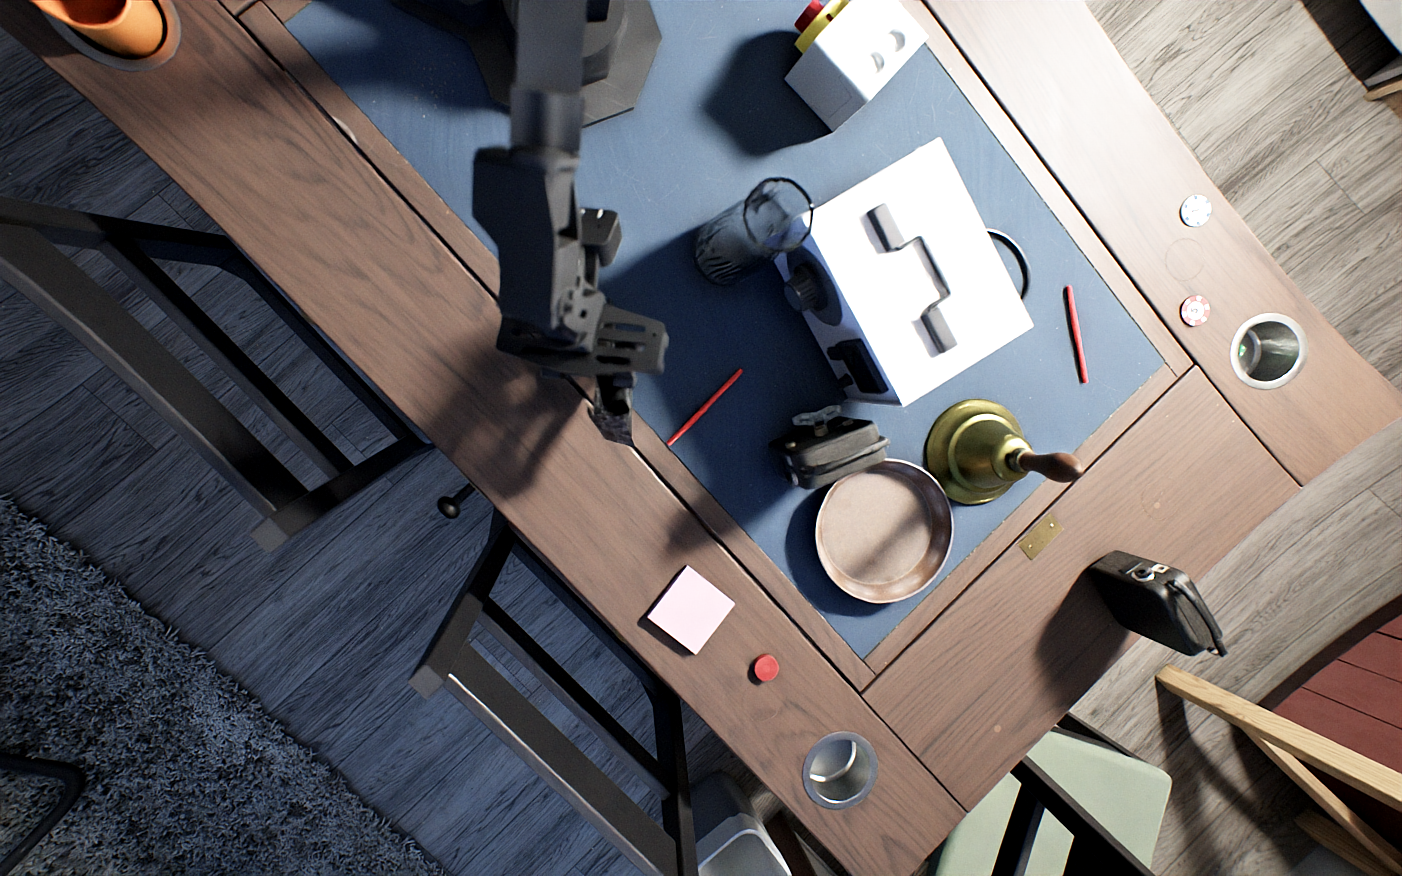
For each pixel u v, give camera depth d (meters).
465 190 0.797
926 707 0.921
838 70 0.756
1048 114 0.901
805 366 0.870
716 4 0.828
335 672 1.537
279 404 0.862
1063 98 0.902
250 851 1.520
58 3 0.722
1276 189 1.823
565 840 1.637
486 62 0.783
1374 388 0.991
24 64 1.395
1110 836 0.925
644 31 0.808
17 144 1.398
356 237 0.782
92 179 1.415
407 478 1.537
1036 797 1.039
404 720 1.565
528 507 0.827
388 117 0.780
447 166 0.792
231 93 0.755
